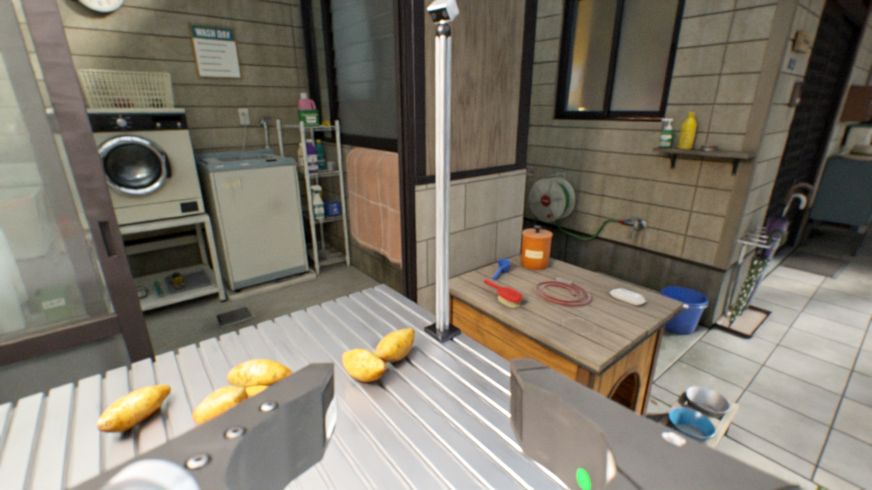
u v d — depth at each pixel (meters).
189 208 2.526
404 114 1.356
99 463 0.552
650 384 1.492
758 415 1.715
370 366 0.684
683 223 2.389
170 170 2.337
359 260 3.223
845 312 2.568
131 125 2.238
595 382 1.171
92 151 0.861
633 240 2.653
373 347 0.816
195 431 0.099
